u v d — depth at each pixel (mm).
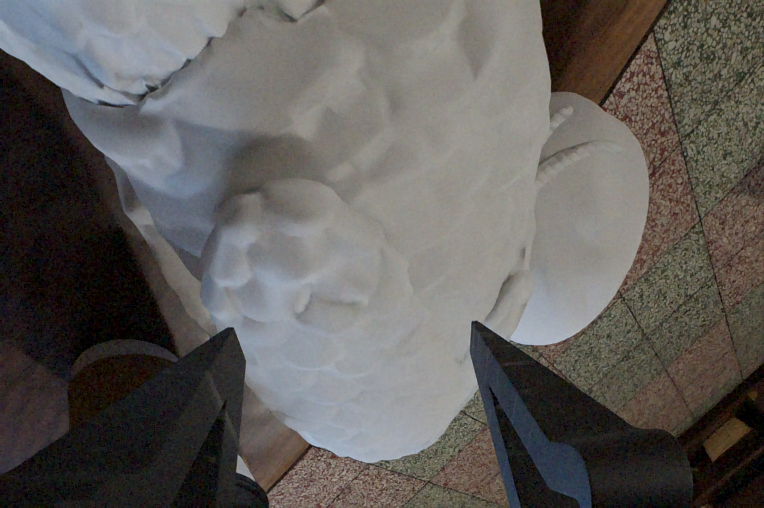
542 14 228
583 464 89
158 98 117
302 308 147
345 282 145
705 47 1148
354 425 204
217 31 109
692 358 2231
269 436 330
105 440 93
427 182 142
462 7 132
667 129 1255
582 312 251
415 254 152
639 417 2412
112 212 204
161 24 105
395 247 147
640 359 2014
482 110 145
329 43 117
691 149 1341
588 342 1753
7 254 200
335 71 119
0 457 256
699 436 2768
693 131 1301
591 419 109
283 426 329
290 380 172
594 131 207
